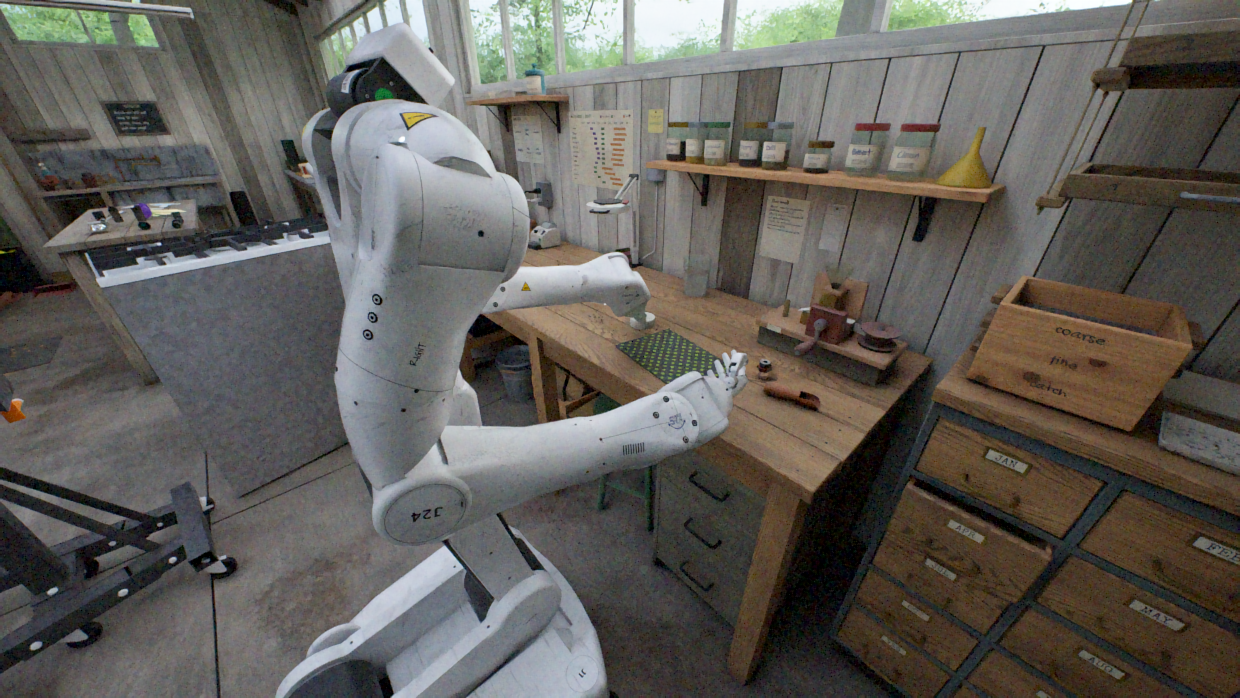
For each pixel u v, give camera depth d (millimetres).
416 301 304
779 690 1115
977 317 1021
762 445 814
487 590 805
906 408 1219
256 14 4390
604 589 1363
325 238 1655
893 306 1154
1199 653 601
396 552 1483
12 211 3806
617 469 524
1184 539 575
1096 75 541
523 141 2197
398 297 298
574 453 474
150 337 1348
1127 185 556
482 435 447
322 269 1679
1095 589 671
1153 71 604
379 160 285
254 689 1118
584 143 1855
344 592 1355
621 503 1670
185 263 1366
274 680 1137
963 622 858
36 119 3715
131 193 3907
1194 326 611
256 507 1657
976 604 823
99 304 2195
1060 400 661
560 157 2015
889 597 968
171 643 1217
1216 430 612
